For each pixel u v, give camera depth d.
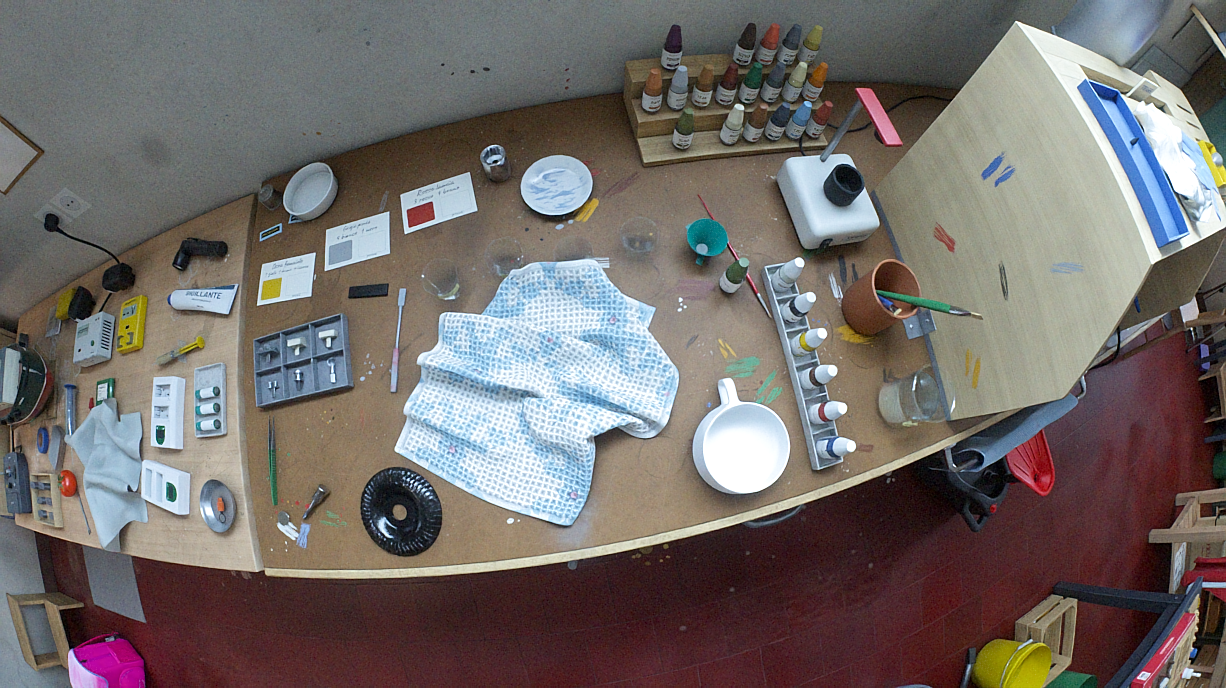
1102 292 0.250
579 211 0.588
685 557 1.199
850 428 0.510
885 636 1.095
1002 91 0.316
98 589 0.968
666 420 0.487
